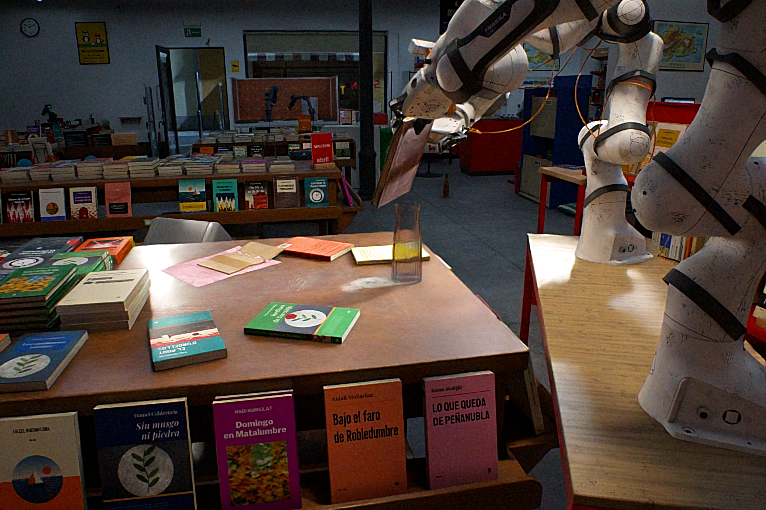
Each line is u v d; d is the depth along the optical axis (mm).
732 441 703
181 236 2156
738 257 690
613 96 1397
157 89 9756
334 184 3300
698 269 718
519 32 779
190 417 956
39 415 858
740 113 613
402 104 1133
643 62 1349
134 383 902
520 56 914
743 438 708
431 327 1116
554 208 6274
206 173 3201
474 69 846
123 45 9428
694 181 646
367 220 5760
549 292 1275
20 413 856
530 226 5466
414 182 8090
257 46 9997
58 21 9103
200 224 2156
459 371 995
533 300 3466
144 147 9991
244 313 1192
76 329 1085
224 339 1066
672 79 4884
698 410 726
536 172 6576
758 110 602
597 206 1467
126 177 3122
